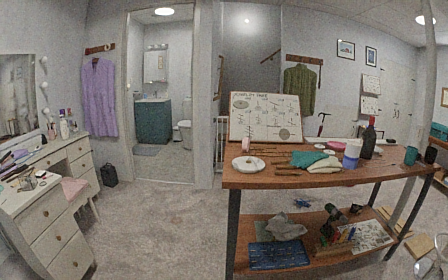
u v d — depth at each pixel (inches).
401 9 48.18
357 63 93.42
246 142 34.48
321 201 71.47
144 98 140.67
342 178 24.96
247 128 41.80
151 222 58.69
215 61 85.33
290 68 94.00
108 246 43.95
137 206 66.31
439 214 40.95
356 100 99.89
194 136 75.98
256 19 125.00
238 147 38.17
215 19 74.00
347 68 94.95
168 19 120.51
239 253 38.42
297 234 42.42
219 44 104.95
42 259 17.84
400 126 102.21
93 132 76.93
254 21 125.55
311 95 97.95
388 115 100.81
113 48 66.62
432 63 26.50
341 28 88.23
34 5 30.92
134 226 55.28
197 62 68.05
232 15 124.93
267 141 40.35
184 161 110.76
